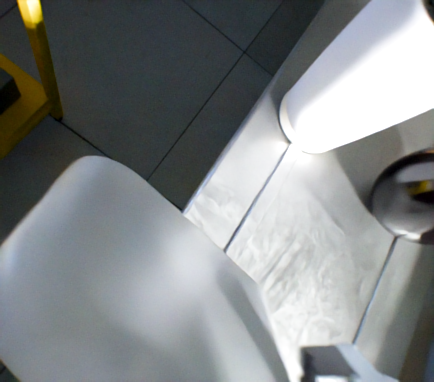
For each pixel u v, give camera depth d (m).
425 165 0.292
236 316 0.098
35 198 1.031
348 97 0.256
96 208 0.082
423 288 0.367
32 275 0.057
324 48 0.391
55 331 0.053
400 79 0.218
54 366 0.053
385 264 0.358
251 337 0.096
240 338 0.090
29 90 0.944
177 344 0.069
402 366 0.372
